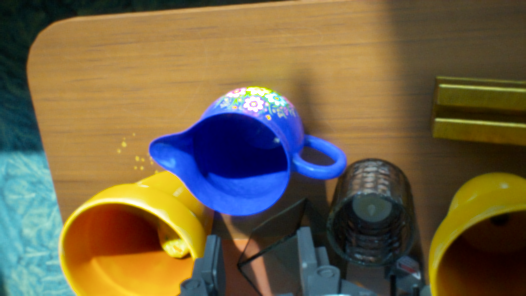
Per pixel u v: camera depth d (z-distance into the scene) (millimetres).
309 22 507
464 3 472
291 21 510
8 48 1438
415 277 527
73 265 516
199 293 242
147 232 607
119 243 572
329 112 533
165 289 546
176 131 577
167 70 555
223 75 544
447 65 493
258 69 534
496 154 511
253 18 517
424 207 545
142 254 585
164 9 1306
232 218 598
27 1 1379
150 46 550
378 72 509
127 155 601
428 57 494
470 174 523
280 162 538
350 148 541
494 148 509
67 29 564
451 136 478
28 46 1422
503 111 488
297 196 572
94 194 628
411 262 550
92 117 594
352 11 495
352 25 499
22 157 1549
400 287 532
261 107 451
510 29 471
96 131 599
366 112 524
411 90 508
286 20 511
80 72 578
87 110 592
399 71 504
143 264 576
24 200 1601
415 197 543
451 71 494
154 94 568
